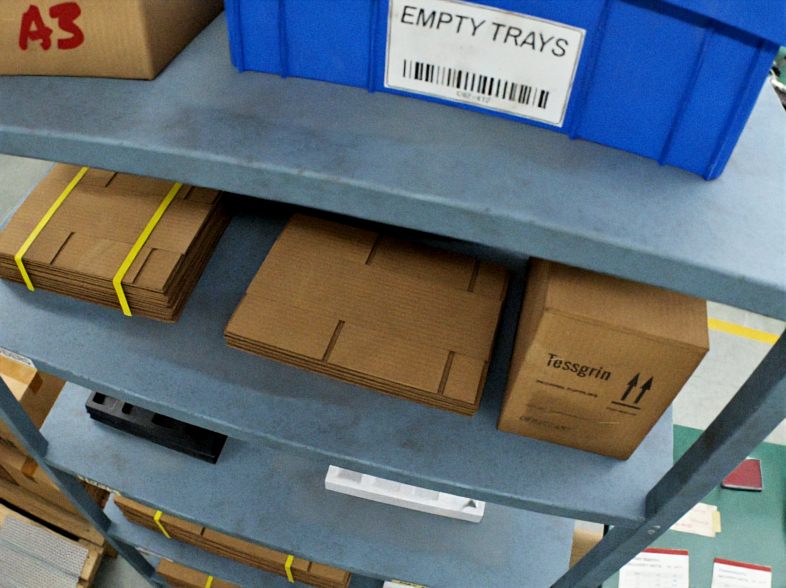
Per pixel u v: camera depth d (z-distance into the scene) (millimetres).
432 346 675
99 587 1602
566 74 367
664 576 1005
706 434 487
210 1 474
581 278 512
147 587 1627
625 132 385
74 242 699
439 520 959
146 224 725
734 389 2216
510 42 362
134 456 989
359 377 658
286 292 711
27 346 666
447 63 387
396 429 637
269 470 997
